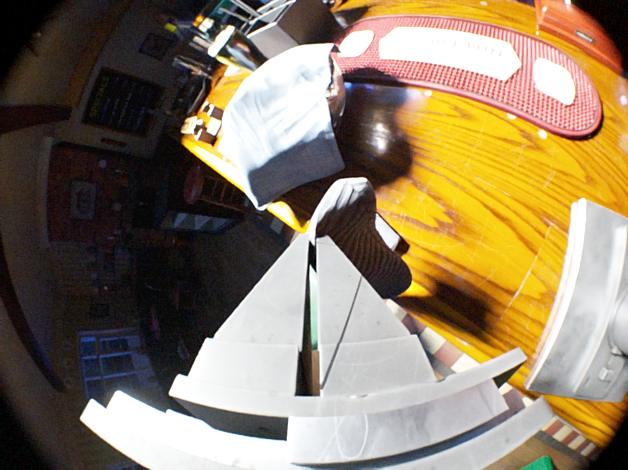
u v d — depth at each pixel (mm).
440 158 191
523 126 128
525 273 133
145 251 3104
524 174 134
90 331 1834
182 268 3317
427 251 198
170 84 2028
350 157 258
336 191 120
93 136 1523
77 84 851
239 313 57
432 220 196
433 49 175
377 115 236
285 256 90
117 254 2635
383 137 231
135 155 2230
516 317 134
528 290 129
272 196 277
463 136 174
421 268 201
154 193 2741
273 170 241
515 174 141
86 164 1411
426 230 200
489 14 110
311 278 622
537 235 127
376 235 150
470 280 169
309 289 95
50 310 1196
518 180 139
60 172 1115
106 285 2537
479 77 146
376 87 236
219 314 2392
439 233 191
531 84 107
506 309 142
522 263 136
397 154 221
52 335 1073
